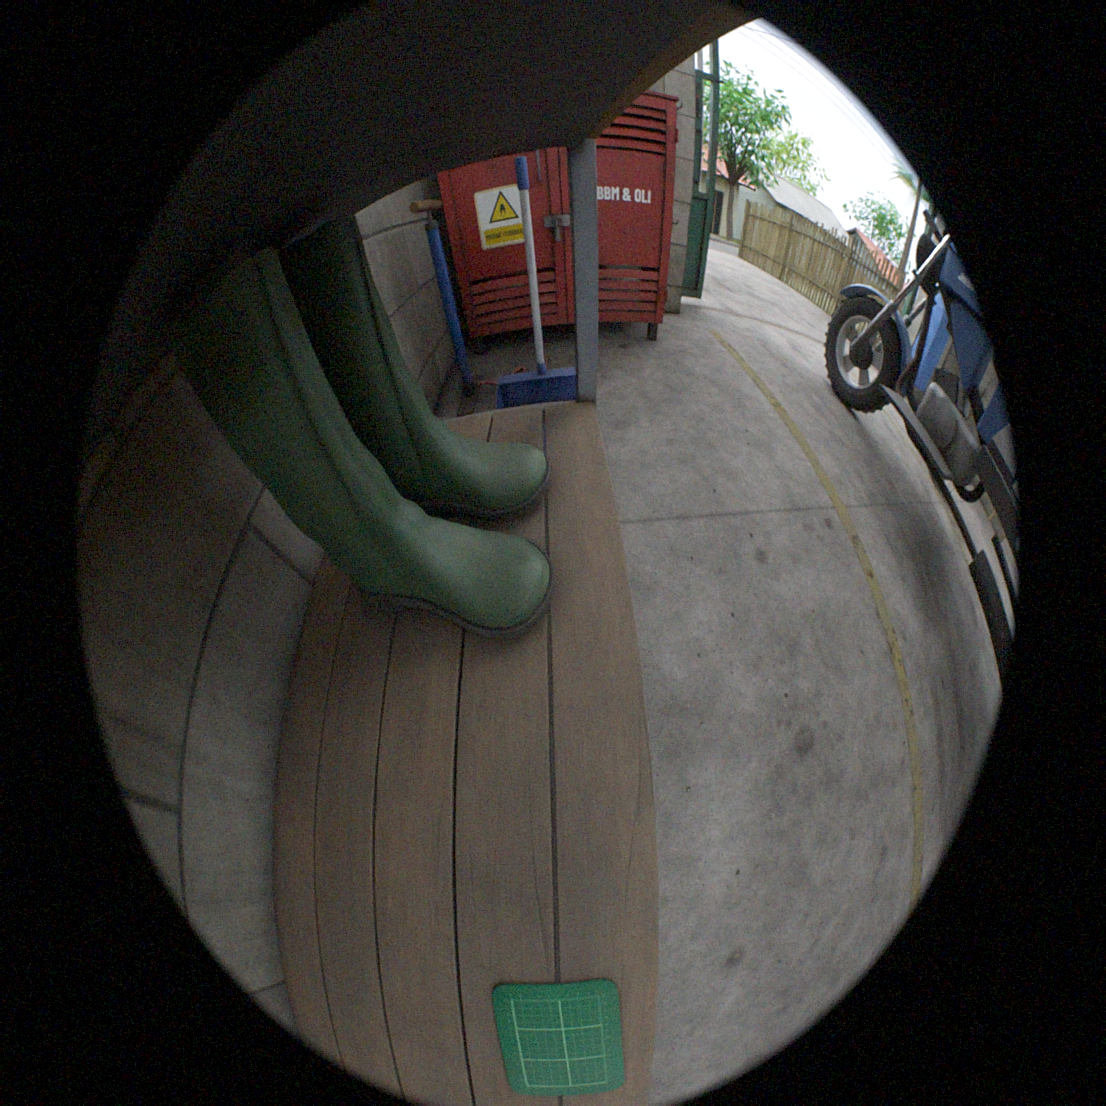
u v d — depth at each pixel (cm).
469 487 36.7
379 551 25.9
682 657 46.1
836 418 80.0
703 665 44.7
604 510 38.8
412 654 31.0
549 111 10.1
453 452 35.3
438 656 30.7
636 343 108.8
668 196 62.4
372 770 23.9
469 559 29.6
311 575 38.0
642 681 27.3
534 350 110.9
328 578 37.9
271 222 8.0
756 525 57.8
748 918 19.5
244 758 17.7
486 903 17.0
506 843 20.4
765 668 41.8
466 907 16.7
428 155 14.0
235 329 7.5
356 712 27.3
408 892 17.0
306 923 11.3
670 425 78.0
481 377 101.6
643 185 61.5
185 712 10.6
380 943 12.9
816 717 34.2
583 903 16.7
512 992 11.1
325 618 34.2
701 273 124.5
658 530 60.1
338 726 26.3
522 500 38.0
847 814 21.6
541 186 64.4
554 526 38.3
